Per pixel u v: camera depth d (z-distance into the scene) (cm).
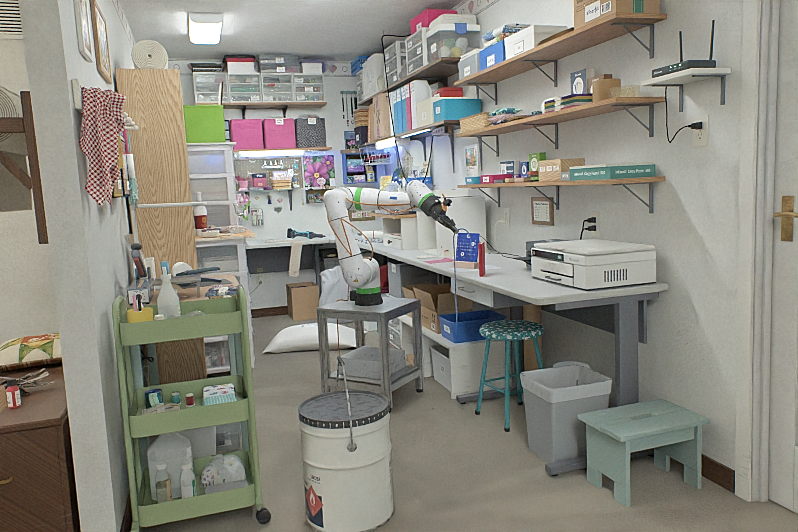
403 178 527.1
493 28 383.3
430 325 381.8
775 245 216.1
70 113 189.4
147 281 268.1
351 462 214.6
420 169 525.9
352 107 604.9
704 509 224.0
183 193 323.6
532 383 265.0
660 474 250.9
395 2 416.9
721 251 230.8
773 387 221.8
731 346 230.2
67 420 210.8
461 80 376.8
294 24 460.0
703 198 236.8
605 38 275.9
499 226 397.1
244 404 219.3
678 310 254.0
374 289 345.4
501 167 378.2
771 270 217.9
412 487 249.4
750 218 216.0
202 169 569.9
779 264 215.3
